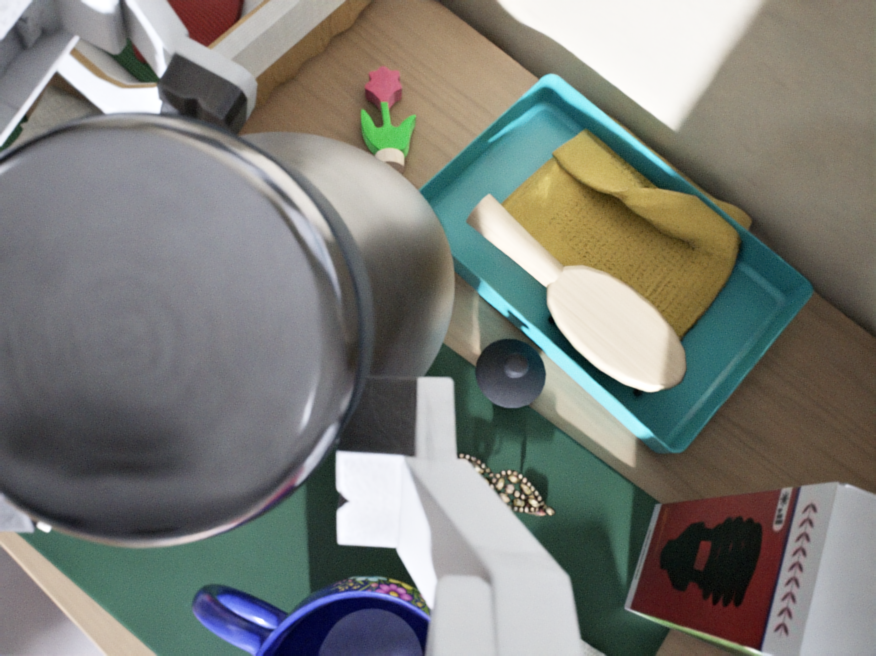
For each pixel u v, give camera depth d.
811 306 0.475
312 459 0.071
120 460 0.069
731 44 0.398
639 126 0.504
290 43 0.454
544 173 0.481
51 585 0.395
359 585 0.324
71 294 0.067
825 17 0.348
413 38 0.520
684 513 0.376
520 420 0.437
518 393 0.431
